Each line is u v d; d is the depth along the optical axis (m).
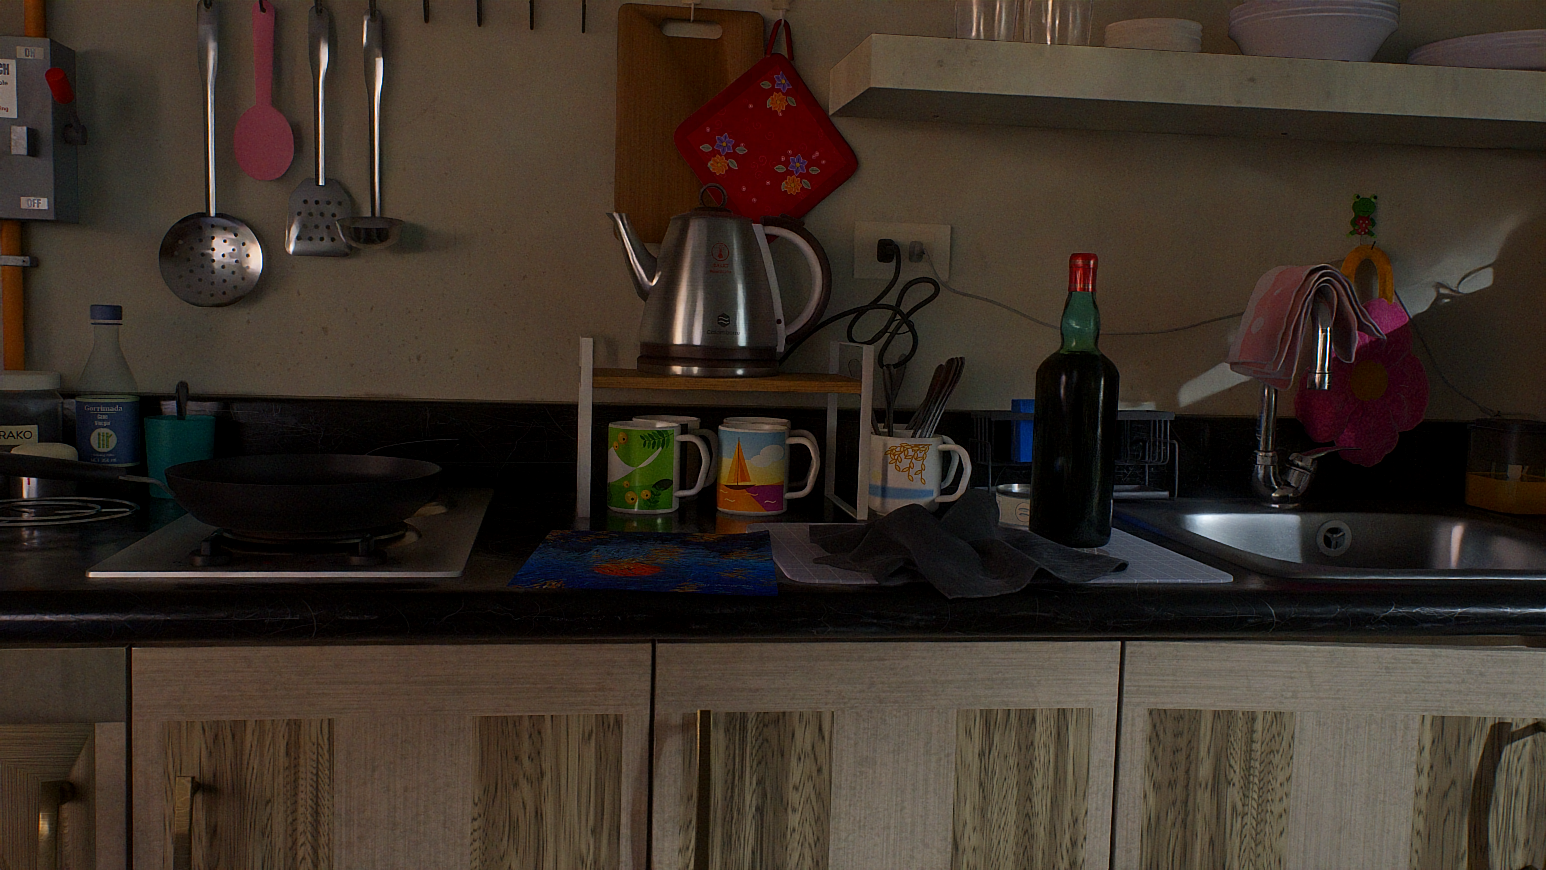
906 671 1.146
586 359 1.436
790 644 1.129
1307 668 1.180
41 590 1.030
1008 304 1.720
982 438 1.654
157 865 1.072
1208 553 1.352
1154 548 1.352
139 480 1.175
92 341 1.565
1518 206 1.808
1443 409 1.821
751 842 1.141
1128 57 1.475
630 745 1.118
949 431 1.703
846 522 1.474
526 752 1.106
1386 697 1.185
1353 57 1.578
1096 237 1.728
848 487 1.691
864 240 1.677
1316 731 1.186
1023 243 1.715
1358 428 1.750
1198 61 1.487
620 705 1.113
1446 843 1.200
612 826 1.122
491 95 1.603
